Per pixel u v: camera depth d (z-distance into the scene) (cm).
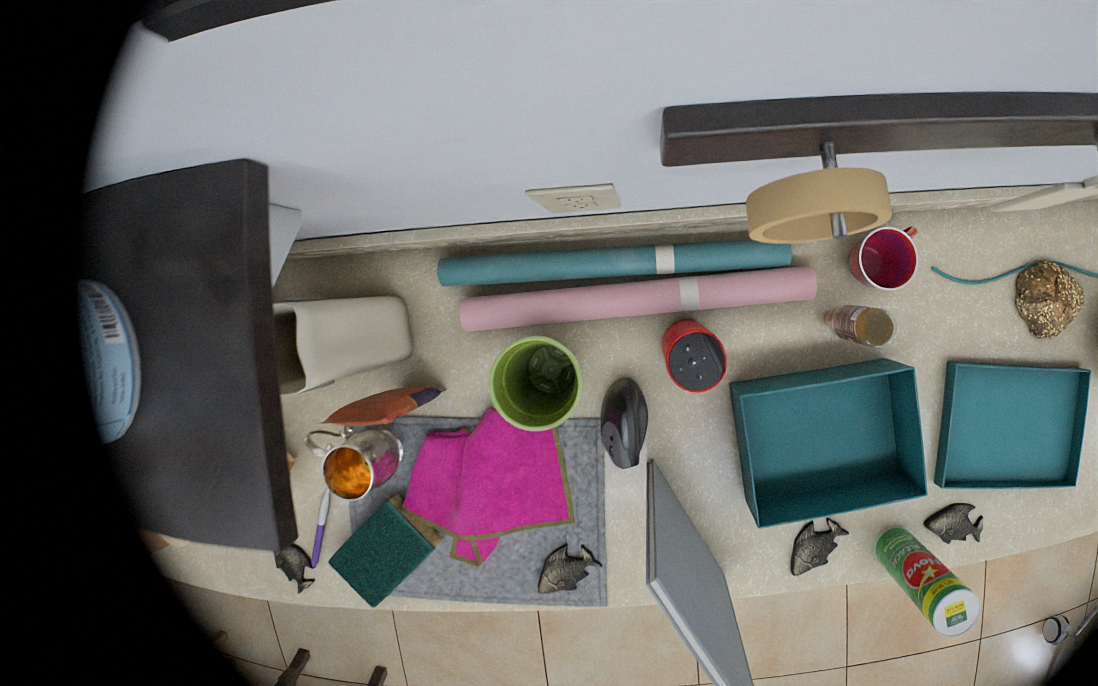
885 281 69.9
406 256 73.1
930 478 72.2
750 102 26.2
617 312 68.8
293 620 160.4
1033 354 72.5
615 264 68.9
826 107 26.1
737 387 68.7
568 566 70.5
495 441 69.3
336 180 35.4
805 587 71.8
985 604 160.1
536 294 69.2
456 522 69.9
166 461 26.7
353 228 58.9
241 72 17.3
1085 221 73.0
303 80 18.9
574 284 72.9
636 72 21.8
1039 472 71.8
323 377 51.9
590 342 72.7
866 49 20.7
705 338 57.0
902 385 67.7
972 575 160.4
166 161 25.6
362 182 36.9
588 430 72.0
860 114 26.1
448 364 72.7
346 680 159.9
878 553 70.4
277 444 28.0
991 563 160.4
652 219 63.1
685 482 72.3
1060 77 24.0
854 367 69.7
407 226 61.4
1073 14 17.1
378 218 53.6
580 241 73.1
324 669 160.0
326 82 19.4
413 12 15.3
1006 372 72.2
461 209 52.7
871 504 64.1
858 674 159.7
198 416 26.8
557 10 16.2
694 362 56.7
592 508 71.8
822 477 71.8
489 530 70.1
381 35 16.4
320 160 30.1
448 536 71.7
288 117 22.5
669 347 56.9
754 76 23.1
